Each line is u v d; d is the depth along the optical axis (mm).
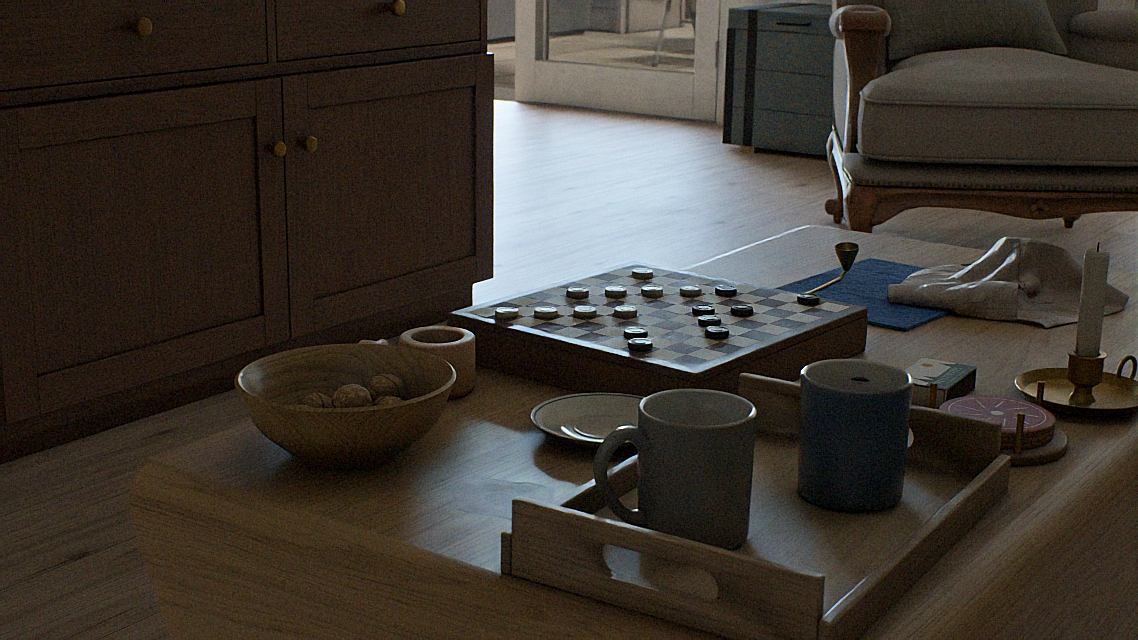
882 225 3929
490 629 1027
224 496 1185
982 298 1685
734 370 1379
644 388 1373
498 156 4855
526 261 3492
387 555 1089
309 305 2625
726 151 5013
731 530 1060
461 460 1255
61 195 2190
